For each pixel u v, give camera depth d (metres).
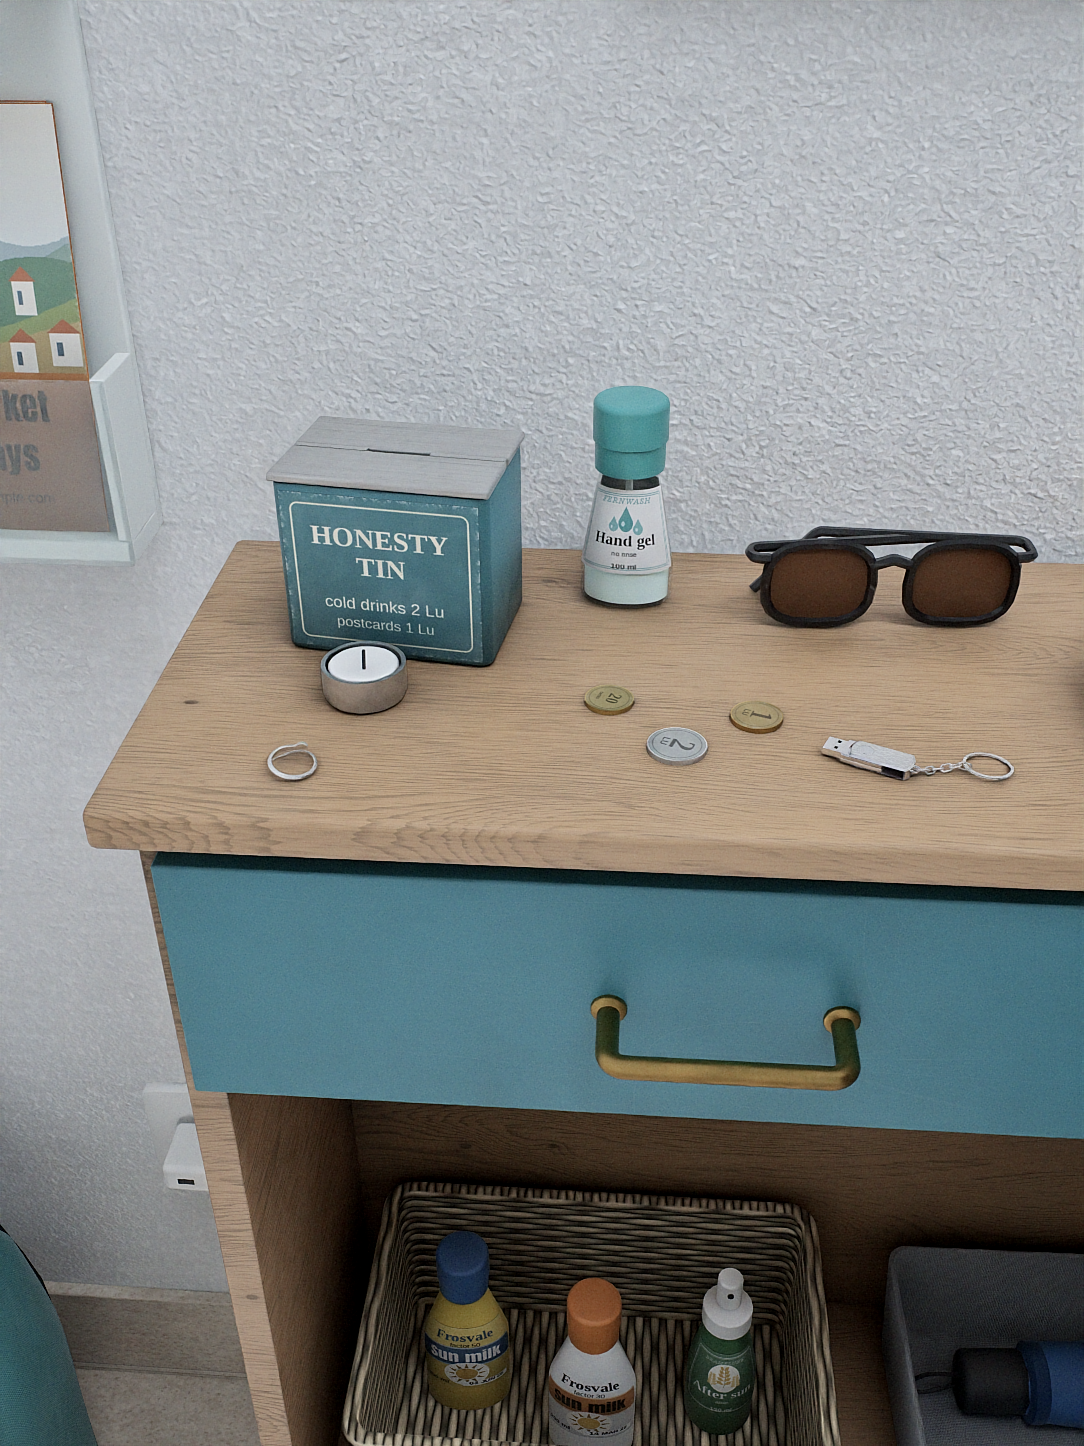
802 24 0.630
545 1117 1.005
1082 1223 1.025
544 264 0.697
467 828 0.557
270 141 0.675
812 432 0.734
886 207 0.670
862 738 0.607
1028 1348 1.000
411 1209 1.038
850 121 0.651
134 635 0.834
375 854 0.566
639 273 0.696
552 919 0.587
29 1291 1.008
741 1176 1.024
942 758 0.594
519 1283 1.072
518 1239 1.047
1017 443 0.729
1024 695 0.635
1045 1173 0.998
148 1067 1.040
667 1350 1.058
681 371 0.722
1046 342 0.700
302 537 0.638
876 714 0.622
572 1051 0.629
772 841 0.549
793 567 0.670
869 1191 1.023
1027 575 0.732
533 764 0.592
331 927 0.599
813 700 0.632
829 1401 0.890
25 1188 1.130
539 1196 1.023
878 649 0.669
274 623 0.694
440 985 0.612
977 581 0.673
